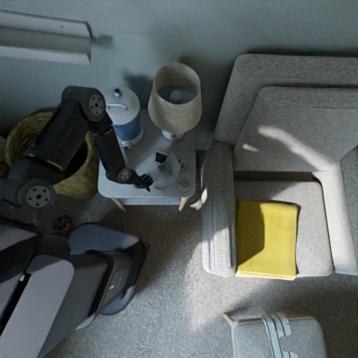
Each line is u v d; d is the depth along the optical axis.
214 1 0.833
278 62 0.959
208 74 1.151
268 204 1.411
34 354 0.508
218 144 1.318
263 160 1.326
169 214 1.825
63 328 0.606
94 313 0.846
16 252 0.597
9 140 1.300
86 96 0.747
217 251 1.209
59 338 0.603
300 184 1.511
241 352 1.341
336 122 1.076
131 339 1.638
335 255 1.434
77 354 1.594
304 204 1.465
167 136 1.297
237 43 0.991
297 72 0.972
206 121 1.554
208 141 1.831
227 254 1.192
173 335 1.668
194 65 1.096
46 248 0.650
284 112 1.006
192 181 1.290
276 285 1.802
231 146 1.369
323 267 1.417
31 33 0.921
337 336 1.777
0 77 1.177
